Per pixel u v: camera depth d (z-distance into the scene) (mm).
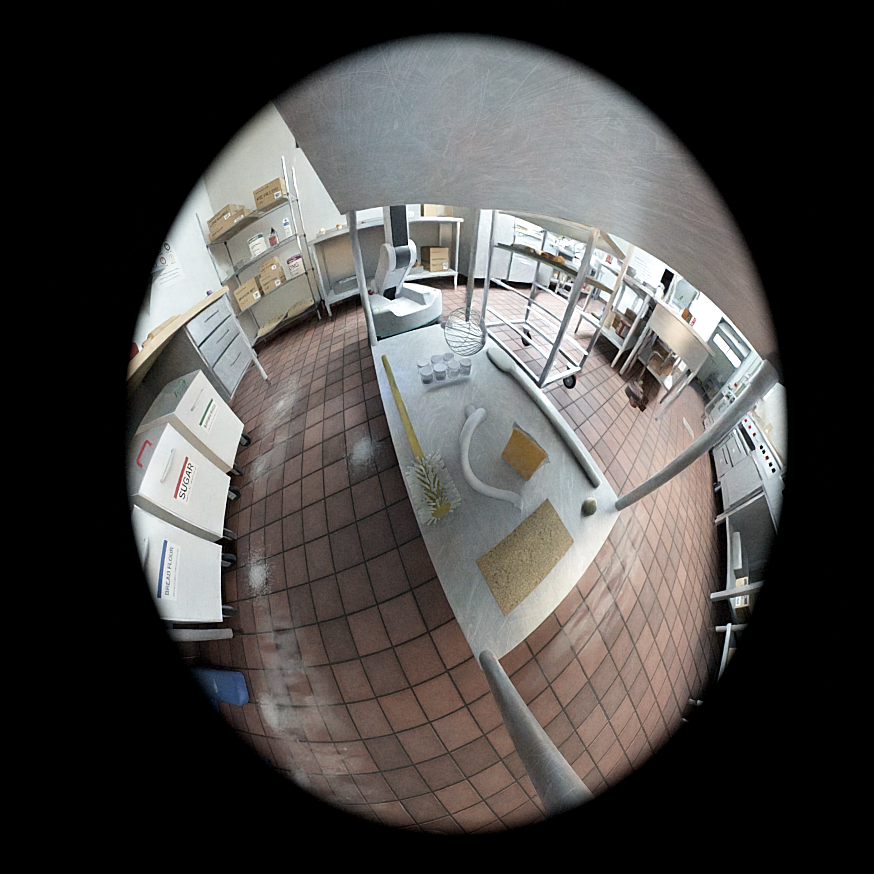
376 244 1776
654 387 1537
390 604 491
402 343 906
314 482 701
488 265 880
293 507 617
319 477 718
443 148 113
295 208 830
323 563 524
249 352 780
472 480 483
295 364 1233
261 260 937
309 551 535
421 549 611
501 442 596
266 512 567
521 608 335
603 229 248
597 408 1099
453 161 153
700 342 483
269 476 671
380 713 247
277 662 227
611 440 942
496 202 416
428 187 298
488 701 305
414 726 236
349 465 769
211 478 349
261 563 434
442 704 299
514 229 1828
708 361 2673
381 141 78
